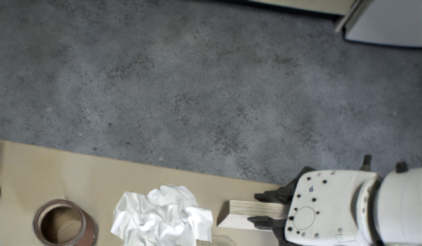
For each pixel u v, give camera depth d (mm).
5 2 1633
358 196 383
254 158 1457
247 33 1608
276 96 1530
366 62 1577
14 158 653
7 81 1532
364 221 381
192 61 1568
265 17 1631
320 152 1467
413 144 1481
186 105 1514
